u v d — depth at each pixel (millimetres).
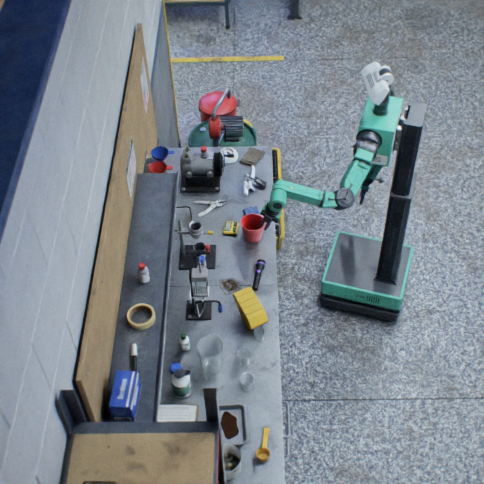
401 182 3492
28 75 1800
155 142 3650
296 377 3905
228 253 3303
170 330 3032
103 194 2535
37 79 1788
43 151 1827
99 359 2285
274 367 2901
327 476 3537
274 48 5943
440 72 5670
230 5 6395
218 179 3611
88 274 2290
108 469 1916
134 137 3018
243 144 4116
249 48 5952
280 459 2645
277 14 6279
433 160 5007
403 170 3436
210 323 3050
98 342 2275
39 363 1773
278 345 2969
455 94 5483
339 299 4108
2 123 1678
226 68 5777
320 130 5247
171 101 4659
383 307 4017
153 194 2994
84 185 2257
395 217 3648
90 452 1949
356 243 4198
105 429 1995
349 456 3601
